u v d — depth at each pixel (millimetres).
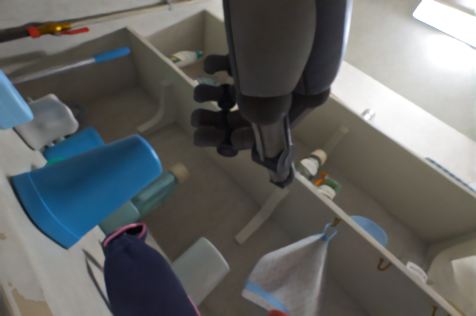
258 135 99
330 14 70
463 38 1189
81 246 248
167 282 213
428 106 1498
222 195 901
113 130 986
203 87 156
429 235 917
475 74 1269
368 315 746
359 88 1542
